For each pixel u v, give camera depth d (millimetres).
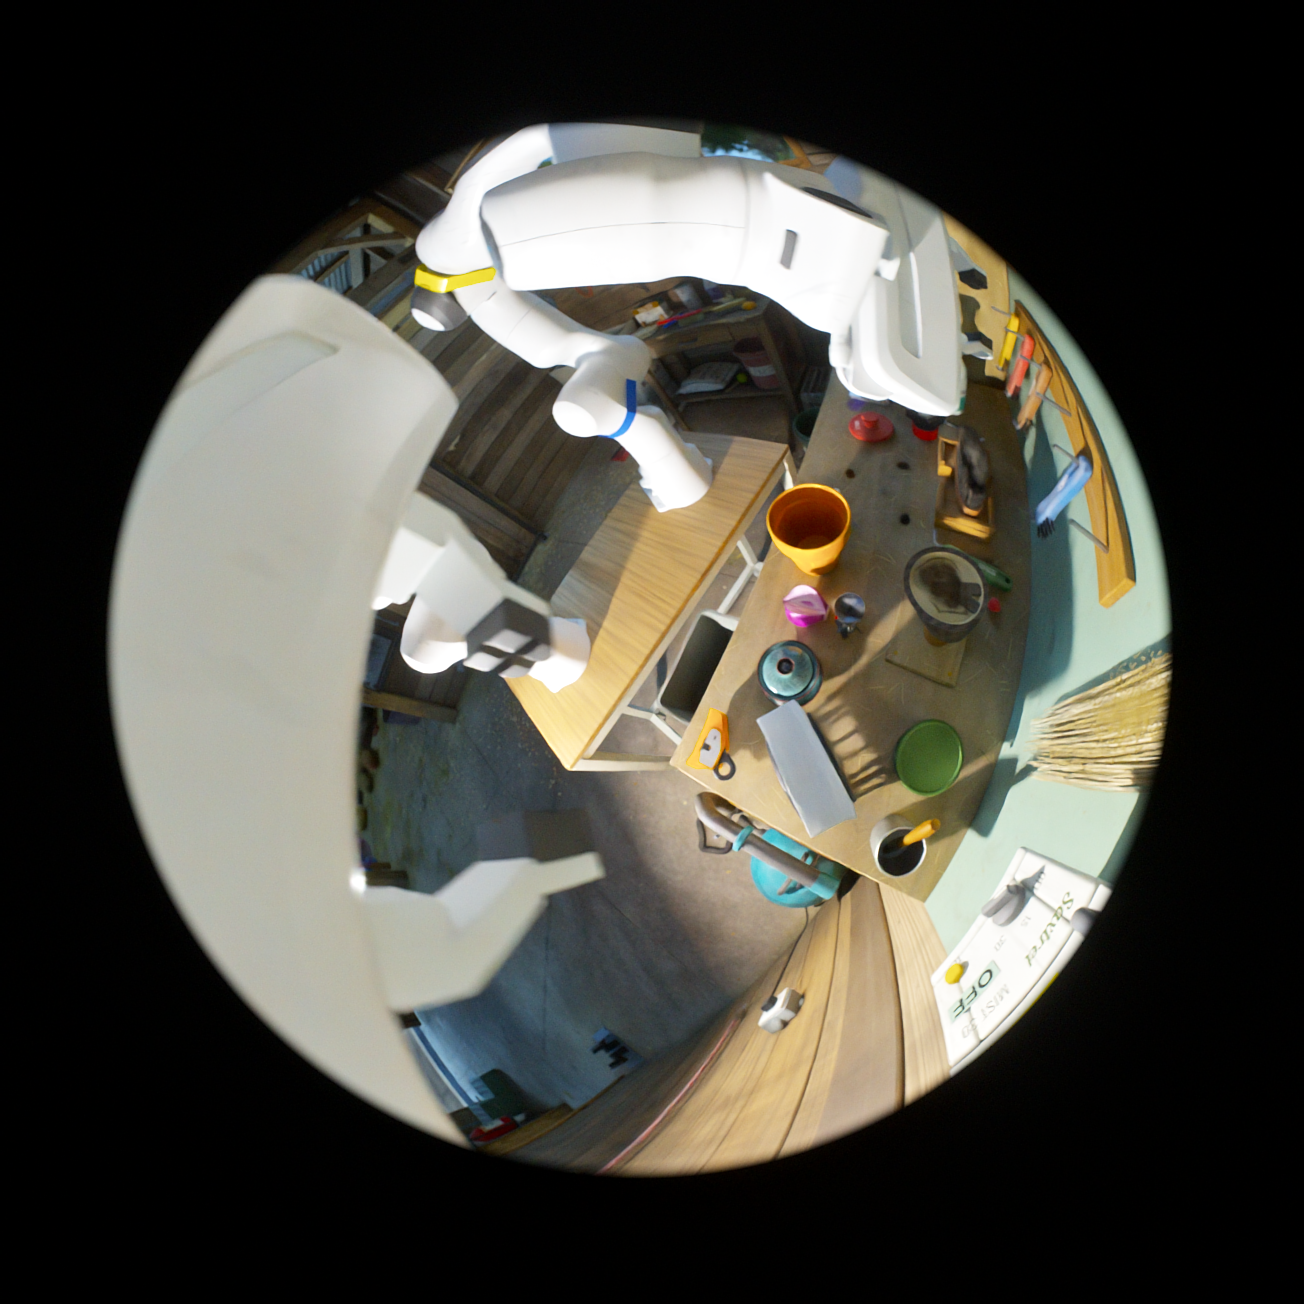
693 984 1048
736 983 959
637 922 1324
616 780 1671
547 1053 1154
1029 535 309
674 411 2028
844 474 573
